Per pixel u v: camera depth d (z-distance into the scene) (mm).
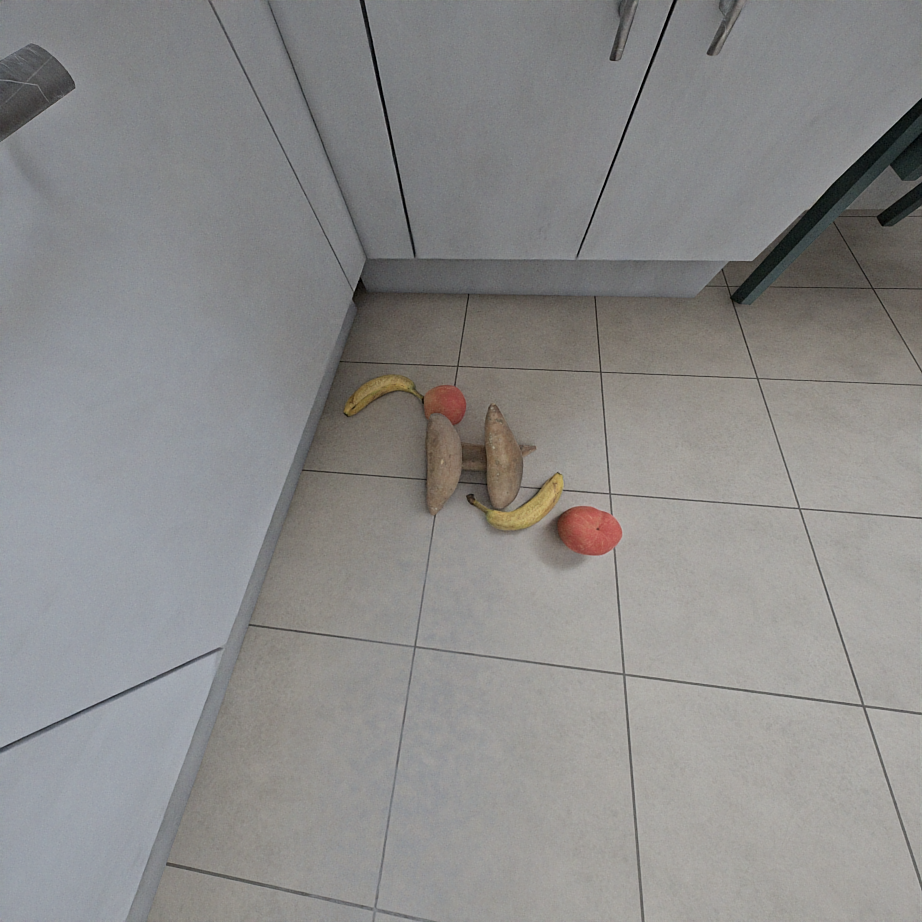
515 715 316
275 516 394
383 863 279
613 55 232
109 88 152
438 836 283
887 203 582
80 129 144
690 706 310
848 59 242
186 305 202
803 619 333
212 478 235
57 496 149
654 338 500
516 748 305
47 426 143
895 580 343
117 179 159
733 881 261
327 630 358
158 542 199
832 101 264
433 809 291
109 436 167
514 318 536
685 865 267
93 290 154
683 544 371
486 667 334
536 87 272
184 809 301
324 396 484
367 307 570
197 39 191
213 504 238
